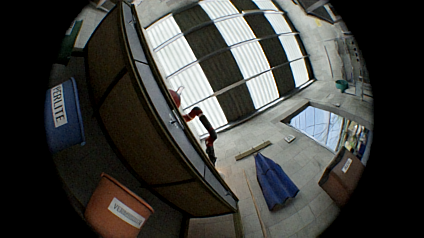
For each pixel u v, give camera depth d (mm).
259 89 2694
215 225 611
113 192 153
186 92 2715
